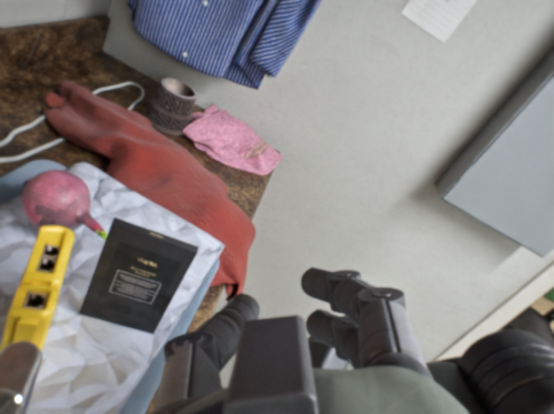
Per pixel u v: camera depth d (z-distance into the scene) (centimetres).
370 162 123.7
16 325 28.6
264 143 120.0
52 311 29.3
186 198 73.5
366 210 132.0
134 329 42.6
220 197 76.1
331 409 7.6
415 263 138.7
